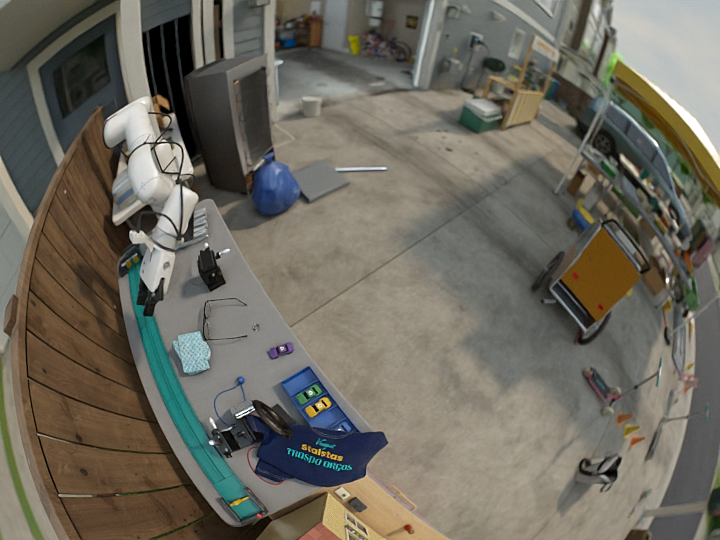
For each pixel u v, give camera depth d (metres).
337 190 2.231
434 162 2.633
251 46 1.831
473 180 2.557
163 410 0.567
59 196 0.464
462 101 4.005
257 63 1.386
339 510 0.574
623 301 1.940
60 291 0.403
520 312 1.764
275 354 0.736
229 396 0.653
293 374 0.698
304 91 3.550
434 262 1.924
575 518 0.744
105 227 1.026
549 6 3.484
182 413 0.576
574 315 1.531
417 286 1.801
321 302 1.669
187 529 0.313
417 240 2.017
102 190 1.062
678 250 1.468
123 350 0.765
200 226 0.945
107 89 0.946
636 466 0.850
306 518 0.468
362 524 0.588
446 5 2.522
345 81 3.939
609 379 1.453
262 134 1.864
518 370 1.517
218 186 2.076
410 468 1.155
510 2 2.808
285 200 1.905
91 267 0.727
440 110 3.535
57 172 0.441
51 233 0.390
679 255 1.577
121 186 0.908
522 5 2.970
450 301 1.763
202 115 1.455
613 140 3.884
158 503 0.313
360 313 1.657
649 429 1.058
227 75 1.182
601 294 1.314
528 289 1.884
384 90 3.784
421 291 1.784
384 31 5.381
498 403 1.390
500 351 1.589
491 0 2.664
